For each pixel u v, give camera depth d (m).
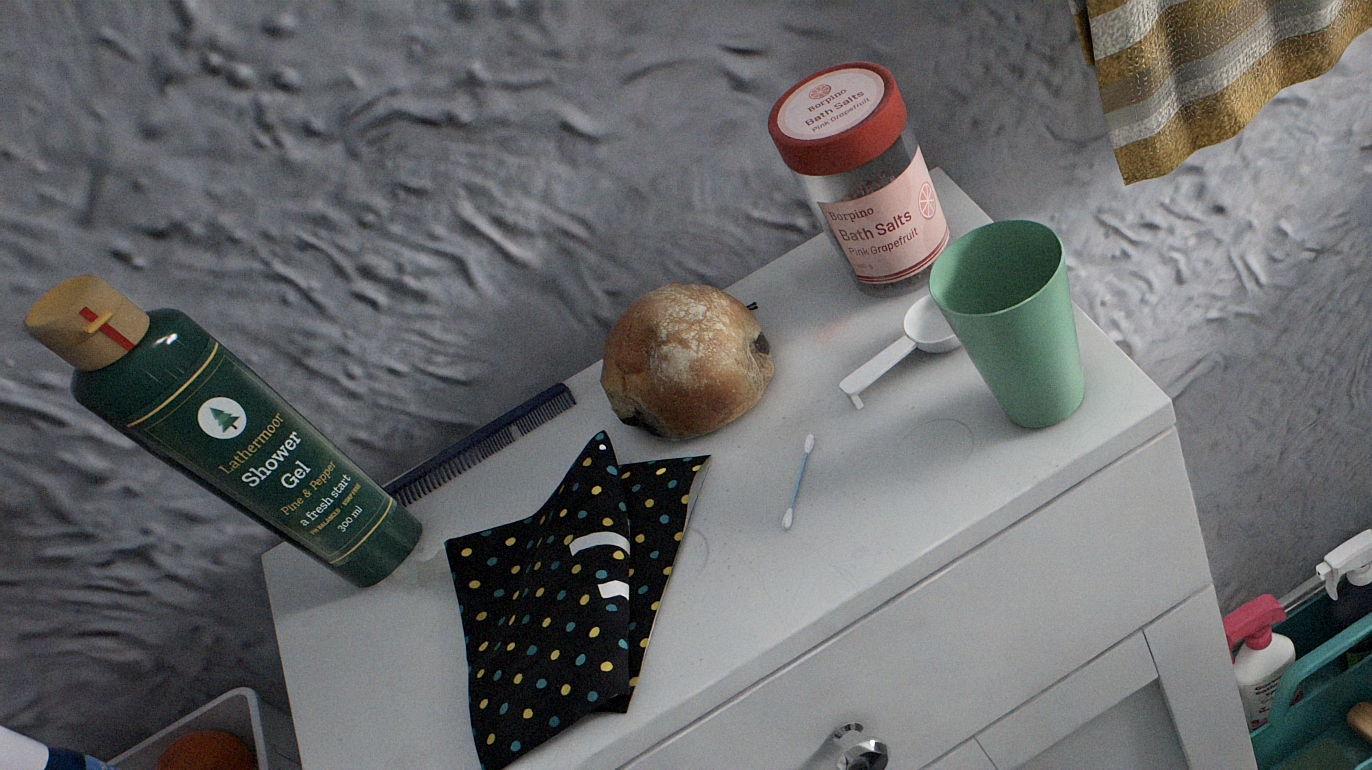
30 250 0.551
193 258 0.587
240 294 0.609
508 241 0.660
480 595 0.632
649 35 0.623
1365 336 1.134
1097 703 0.773
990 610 0.642
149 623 0.708
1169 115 0.730
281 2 0.535
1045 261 0.568
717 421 0.648
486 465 0.693
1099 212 0.861
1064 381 0.583
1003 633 0.663
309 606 0.663
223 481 0.571
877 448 0.627
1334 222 0.999
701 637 0.585
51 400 0.599
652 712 0.567
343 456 0.620
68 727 0.728
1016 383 0.571
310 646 0.645
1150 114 0.718
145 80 0.530
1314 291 1.048
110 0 0.505
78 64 0.514
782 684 0.595
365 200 0.609
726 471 0.644
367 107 0.580
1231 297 0.998
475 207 0.638
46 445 0.612
